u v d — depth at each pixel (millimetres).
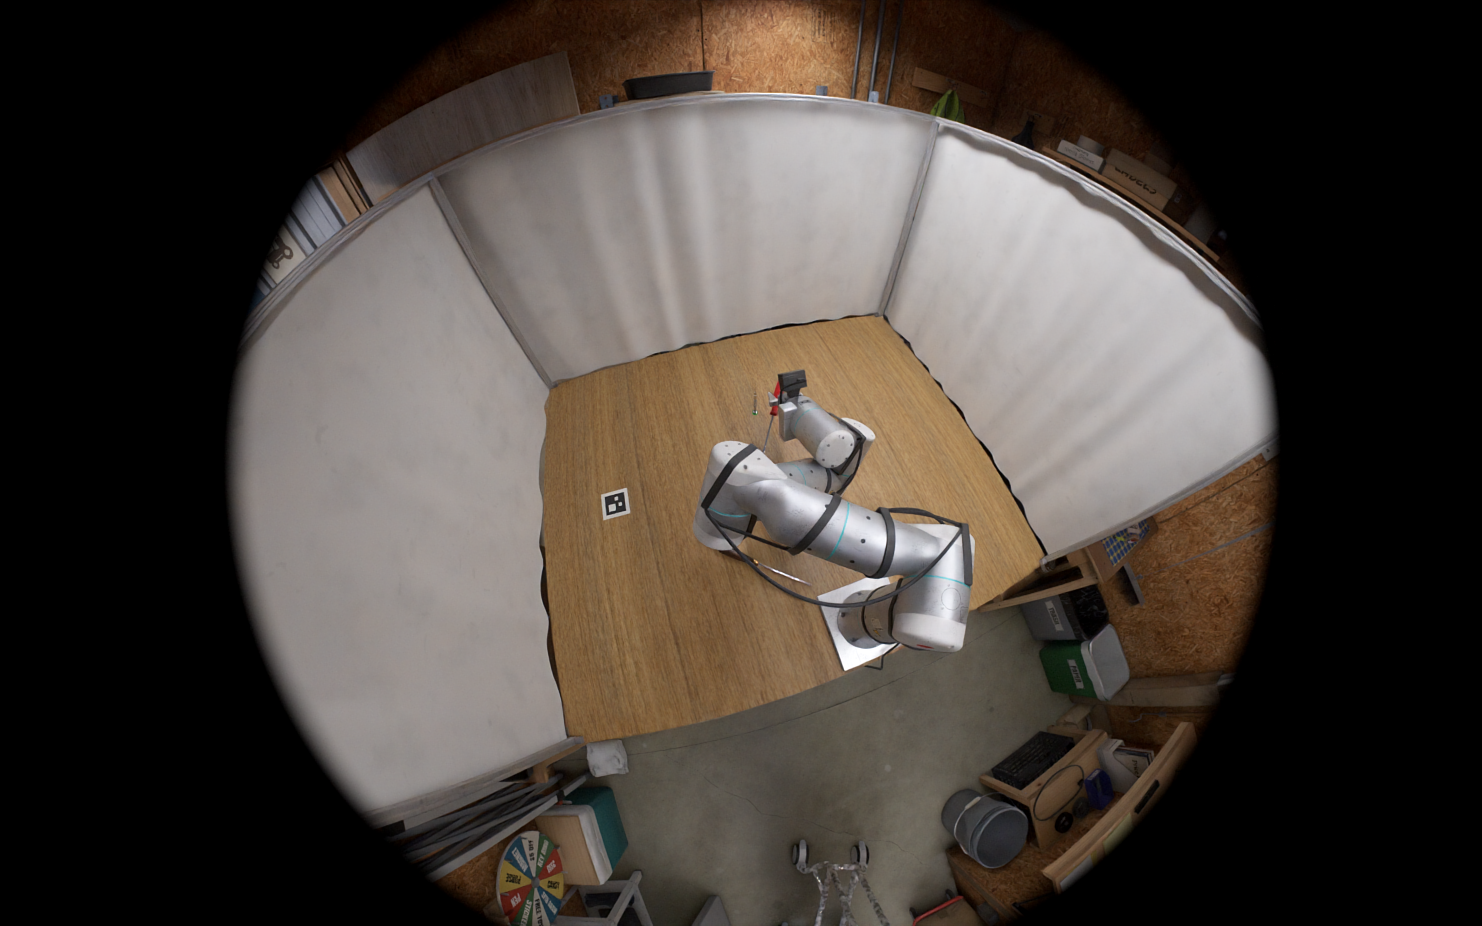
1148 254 367
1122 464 572
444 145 620
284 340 194
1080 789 710
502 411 863
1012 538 911
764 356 1305
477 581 582
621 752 1220
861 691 1412
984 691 1350
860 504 984
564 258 858
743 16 612
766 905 829
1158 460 473
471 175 531
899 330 1392
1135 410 516
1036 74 654
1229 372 270
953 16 575
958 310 1020
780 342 1350
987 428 1051
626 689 720
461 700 395
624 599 840
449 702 367
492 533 678
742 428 1124
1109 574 801
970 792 1036
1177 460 426
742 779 1201
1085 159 642
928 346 1239
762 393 1204
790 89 897
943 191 845
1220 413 307
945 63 779
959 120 980
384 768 193
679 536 935
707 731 1324
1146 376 466
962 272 930
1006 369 898
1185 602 714
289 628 158
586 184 694
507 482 800
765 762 1246
